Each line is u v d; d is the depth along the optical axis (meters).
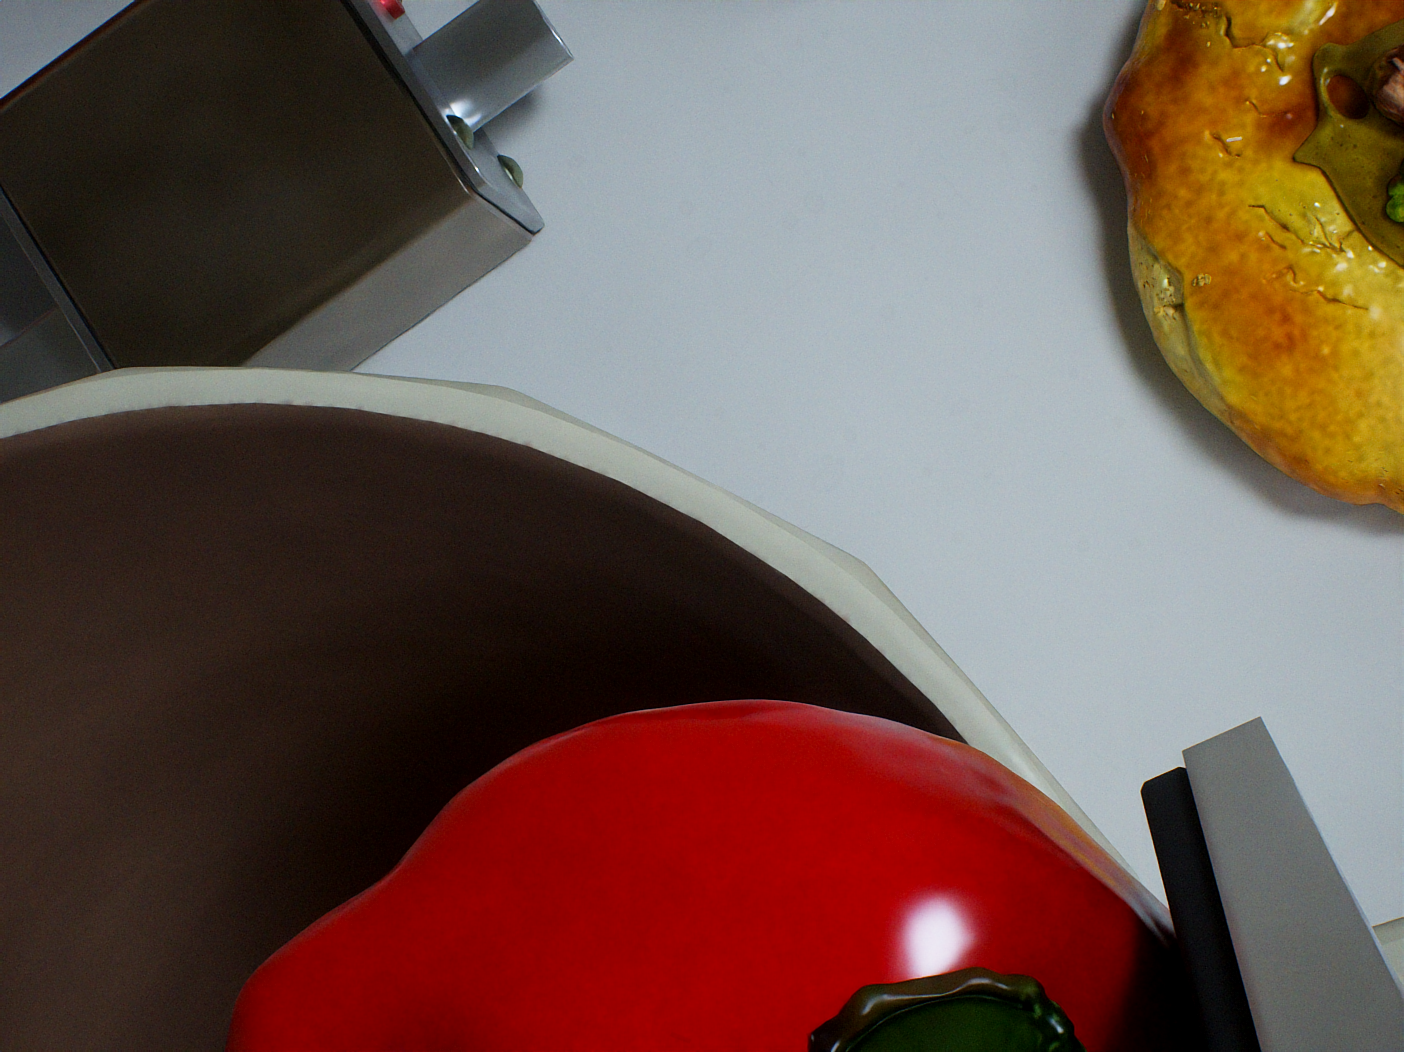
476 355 0.446
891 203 0.437
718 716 0.134
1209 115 0.413
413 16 0.452
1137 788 0.423
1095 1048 0.128
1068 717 0.426
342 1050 0.135
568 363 0.443
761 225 0.440
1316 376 0.407
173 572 0.277
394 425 0.244
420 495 0.259
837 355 0.436
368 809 0.340
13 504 0.259
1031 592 0.428
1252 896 0.123
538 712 0.319
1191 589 0.424
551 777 0.134
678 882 0.128
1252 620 0.422
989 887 0.126
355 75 0.422
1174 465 0.426
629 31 0.446
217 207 0.424
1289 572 0.422
